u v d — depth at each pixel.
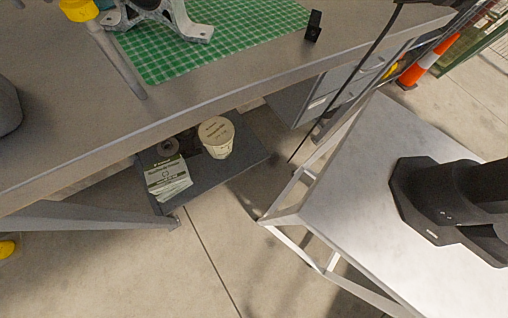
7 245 0.812
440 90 1.687
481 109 1.644
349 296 0.908
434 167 0.289
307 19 0.332
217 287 0.875
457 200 0.241
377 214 0.300
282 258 0.956
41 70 0.227
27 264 0.825
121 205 0.983
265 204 1.064
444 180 0.258
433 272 0.269
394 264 0.269
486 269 0.278
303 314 0.860
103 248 0.890
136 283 0.846
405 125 0.390
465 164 0.261
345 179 0.320
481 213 0.229
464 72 1.880
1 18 0.265
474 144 1.438
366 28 0.346
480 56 2.081
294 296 0.889
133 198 1.005
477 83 1.822
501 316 0.251
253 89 0.259
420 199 0.294
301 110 0.564
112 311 0.791
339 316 0.868
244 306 0.853
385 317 0.881
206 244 0.950
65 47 0.248
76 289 0.809
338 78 0.485
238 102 0.267
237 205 1.047
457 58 1.563
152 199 0.861
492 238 0.254
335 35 0.321
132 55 0.249
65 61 0.237
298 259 0.961
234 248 0.955
